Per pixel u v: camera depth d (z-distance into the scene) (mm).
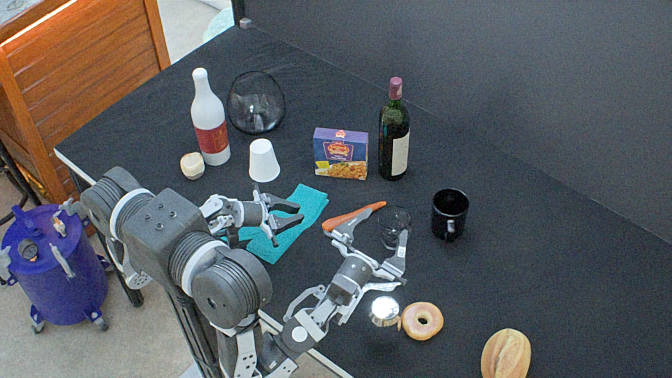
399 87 1472
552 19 1396
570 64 1445
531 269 1525
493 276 1511
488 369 1301
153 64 2419
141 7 2217
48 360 2227
